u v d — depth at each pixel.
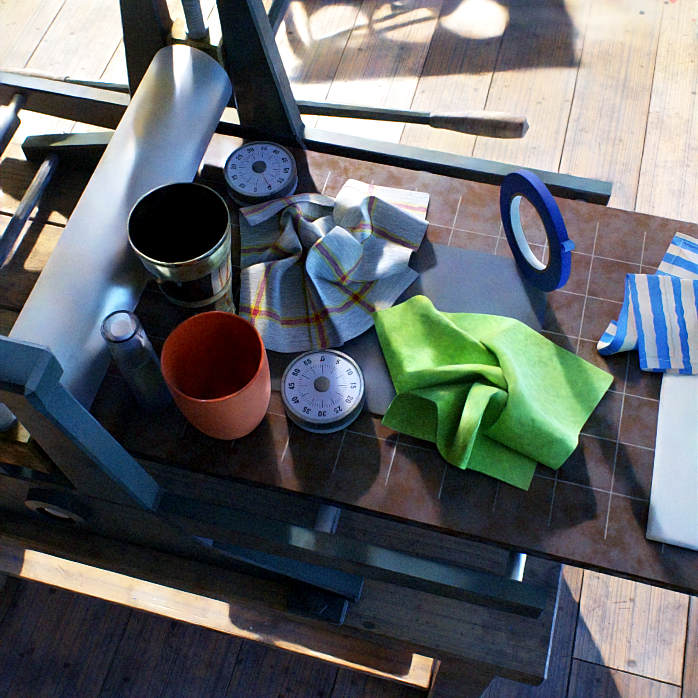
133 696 1.542
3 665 1.573
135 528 0.885
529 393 0.825
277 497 0.978
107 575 1.413
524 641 0.896
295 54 2.303
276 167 0.970
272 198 0.957
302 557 0.823
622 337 0.865
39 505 0.849
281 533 0.807
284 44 2.322
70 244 0.806
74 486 0.829
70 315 0.770
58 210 1.183
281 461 0.828
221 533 0.825
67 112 1.112
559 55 2.275
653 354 0.862
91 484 0.785
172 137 0.876
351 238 0.898
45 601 1.627
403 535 0.953
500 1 2.380
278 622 1.370
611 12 2.347
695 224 0.948
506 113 1.037
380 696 1.531
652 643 1.562
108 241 0.808
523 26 2.331
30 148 1.199
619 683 1.531
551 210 0.811
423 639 0.899
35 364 0.614
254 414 0.778
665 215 2.018
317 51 2.306
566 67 2.253
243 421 0.774
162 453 0.835
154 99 0.889
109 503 0.826
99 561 0.950
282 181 0.960
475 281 0.918
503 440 0.814
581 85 2.221
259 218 0.935
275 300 0.882
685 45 2.281
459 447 0.799
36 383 0.612
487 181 1.018
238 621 1.372
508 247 0.940
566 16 2.345
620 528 0.788
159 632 1.594
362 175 0.994
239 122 1.042
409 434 0.834
